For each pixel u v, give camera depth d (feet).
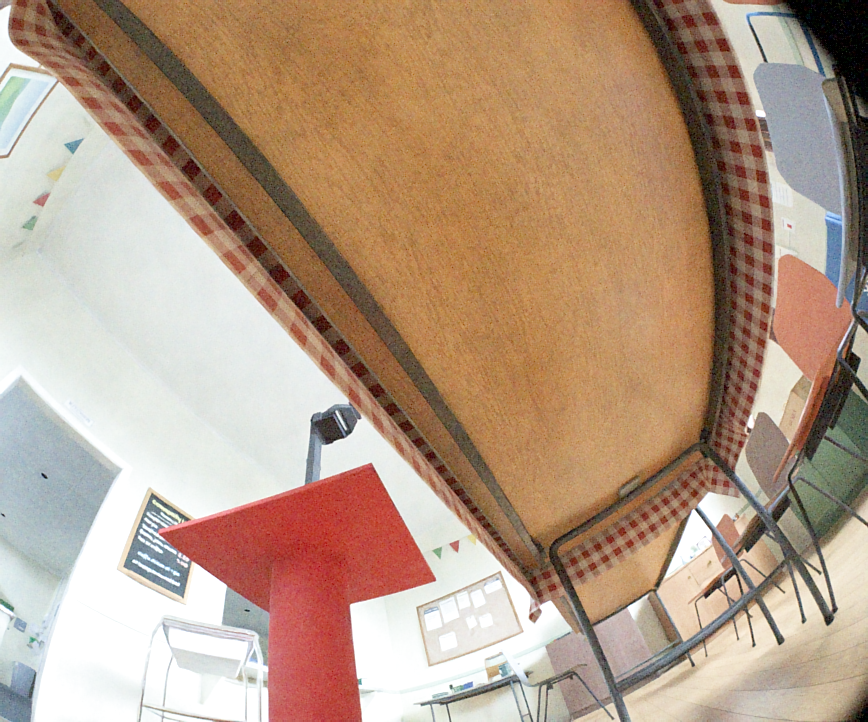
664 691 3.255
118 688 3.881
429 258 1.295
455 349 1.548
